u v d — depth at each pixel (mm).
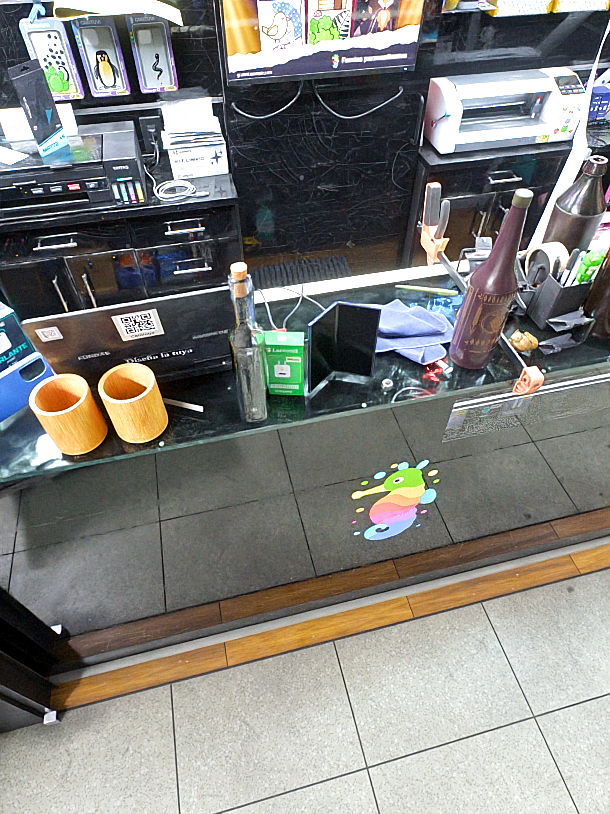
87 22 1439
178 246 1693
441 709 1467
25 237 1550
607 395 1137
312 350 833
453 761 1387
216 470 936
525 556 1759
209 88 1675
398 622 1624
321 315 800
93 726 1439
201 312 768
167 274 1761
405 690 1498
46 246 1557
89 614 1266
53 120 1434
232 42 1355
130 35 1482
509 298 824
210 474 941
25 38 1433
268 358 837
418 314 1026
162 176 1685
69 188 1467
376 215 1939
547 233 1064
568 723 1445
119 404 761
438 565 1614
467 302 861
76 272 1675
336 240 1979
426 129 1844
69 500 897
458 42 1751
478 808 1322
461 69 1819
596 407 1115
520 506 1413
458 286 1082
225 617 1507
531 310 1032
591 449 1250
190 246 1703
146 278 1753
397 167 1814
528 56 1841
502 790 1347
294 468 994
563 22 1784
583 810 1320
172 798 1335
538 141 1819
